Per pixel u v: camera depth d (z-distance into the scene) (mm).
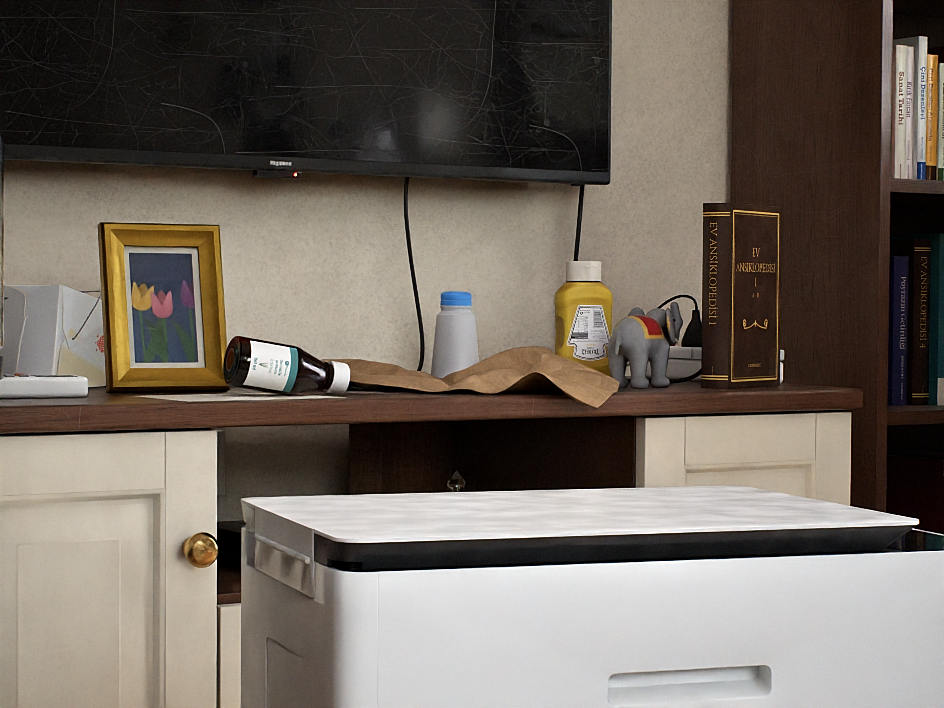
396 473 2602
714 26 2930
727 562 1246
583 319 2475
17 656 1933
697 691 1252
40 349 2242
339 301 2630
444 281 2710
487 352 2748
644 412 2292
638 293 2875
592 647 1219
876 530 1282
